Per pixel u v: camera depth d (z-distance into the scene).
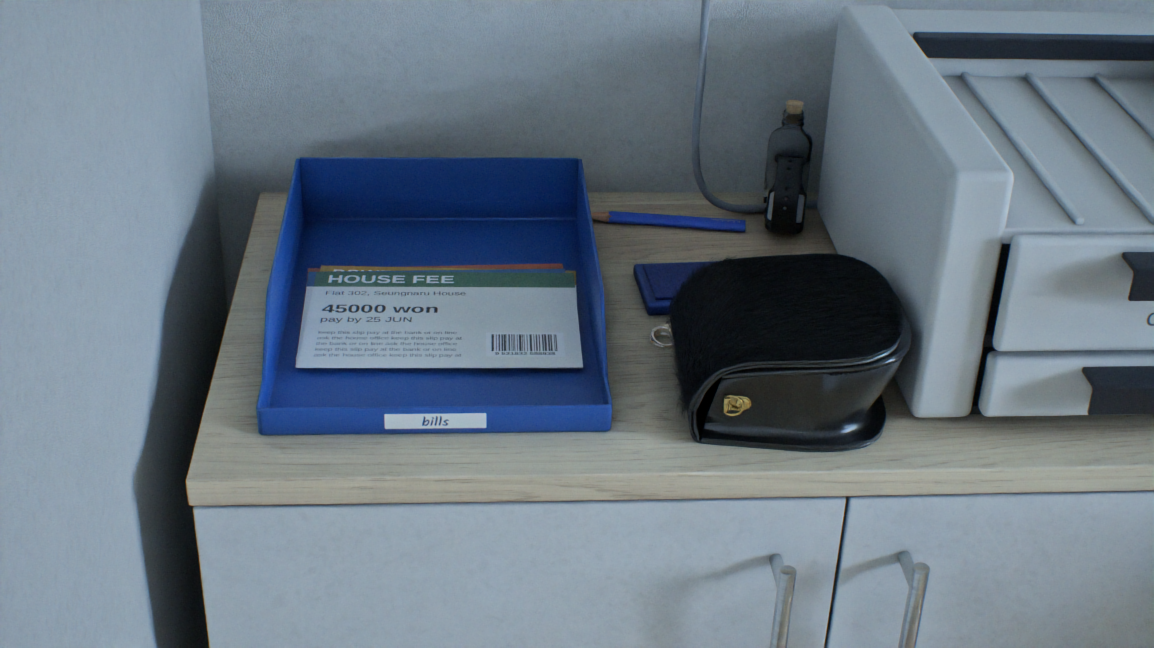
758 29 1.373
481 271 1.276
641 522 1.071
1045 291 1.044
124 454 1.022
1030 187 1.094
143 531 1.081
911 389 1.103
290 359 1.154
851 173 1.270
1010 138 1.166
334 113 1.384
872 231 1.206
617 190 1.442
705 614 1.116
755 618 1.122
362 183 1.344
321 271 1.269
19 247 0.782
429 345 1.168
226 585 1.072
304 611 1.089
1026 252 1.028
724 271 1.147
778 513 1.075
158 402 1.138
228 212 1.425
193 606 1.277
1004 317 1.053
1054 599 1.134
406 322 1.197
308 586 1.078
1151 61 1.290
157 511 1.131
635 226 1.375
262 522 1.048
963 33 1.263
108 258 0.980
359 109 1.384
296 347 1.169
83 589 0.908
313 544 1.060
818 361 1.039
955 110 1.103
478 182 1.351
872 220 1.206
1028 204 1.069
